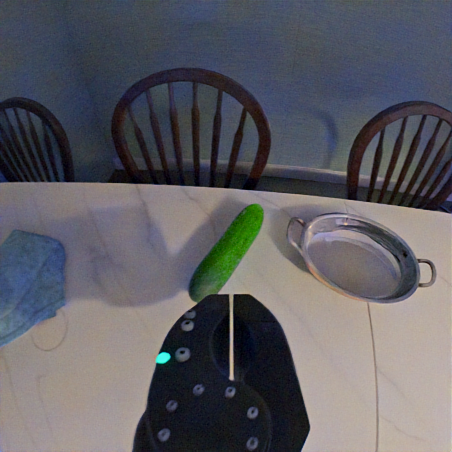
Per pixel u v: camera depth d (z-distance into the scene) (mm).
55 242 294
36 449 149
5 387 190
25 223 363
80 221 362
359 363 222
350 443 166
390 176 627
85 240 338
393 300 235
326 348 238
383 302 235
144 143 668
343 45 974
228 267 273
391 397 190
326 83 1175
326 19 884
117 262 314
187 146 1683
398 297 238
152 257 320
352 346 236
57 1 802
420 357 213
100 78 1274
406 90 1069
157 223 357
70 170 772
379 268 296
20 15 630
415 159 1436
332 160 1608
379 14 781
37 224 361
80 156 1420
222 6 912
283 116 1402
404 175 615
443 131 1191
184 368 91
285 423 65
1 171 776
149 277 301
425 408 171
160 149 668
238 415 70
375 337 239
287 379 84
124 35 1051
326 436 175
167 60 1180
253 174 674
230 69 1201
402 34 822
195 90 540
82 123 1375
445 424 150
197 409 72
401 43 863
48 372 213
